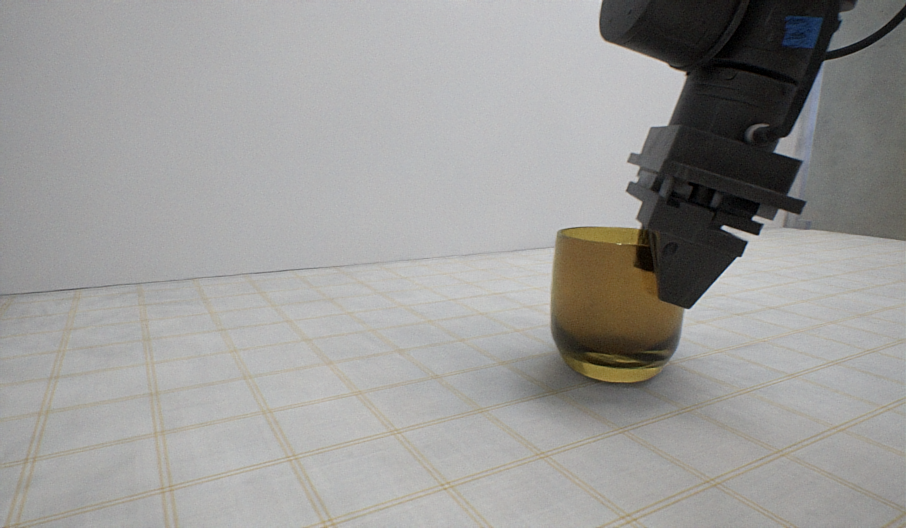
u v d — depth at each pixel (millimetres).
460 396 308
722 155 277
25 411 282
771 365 363
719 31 269
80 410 284
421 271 626
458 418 283
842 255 779
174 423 272
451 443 258
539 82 738
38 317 435
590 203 821
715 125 289
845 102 2184
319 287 545
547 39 732
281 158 592
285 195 601
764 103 281
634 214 871
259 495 217
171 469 234
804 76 229
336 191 628
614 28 284
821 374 349
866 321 465
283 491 220
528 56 722
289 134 592
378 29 619
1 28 462
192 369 339
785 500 220
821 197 2286
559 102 760
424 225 691
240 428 269
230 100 558
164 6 516
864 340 416
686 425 280
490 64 697
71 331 404
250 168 579
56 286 513
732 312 484
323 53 594
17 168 484
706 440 265
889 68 2053
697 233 260
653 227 263
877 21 2073
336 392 310
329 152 616
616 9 287
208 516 204
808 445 262
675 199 273
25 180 488
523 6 705
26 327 411
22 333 398
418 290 541
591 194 819
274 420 277
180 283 551
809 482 233
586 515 209
